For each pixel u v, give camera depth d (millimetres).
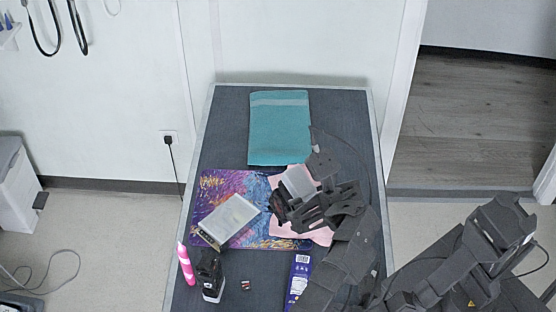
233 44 1739
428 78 3109
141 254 2161
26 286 1996
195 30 1697
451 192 2435
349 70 1807
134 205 2359
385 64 1777
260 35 1707
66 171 2322
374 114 1634
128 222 2285
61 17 1646
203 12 1640
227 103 1656
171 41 1734
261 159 1440
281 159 1441
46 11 1622
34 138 2147
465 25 3072
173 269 1212
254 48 1750
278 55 1770
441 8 2992
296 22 1661
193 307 1133
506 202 763
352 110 1637
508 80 3135
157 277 2080
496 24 3039
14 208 2032
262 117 1568
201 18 1658
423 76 3123
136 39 1727
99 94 1933
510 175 2519
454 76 3137
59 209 2324
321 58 1772
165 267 2118
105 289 2022
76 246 2173
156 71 1840
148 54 1779
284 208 958
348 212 755
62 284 2016
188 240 1266
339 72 1817
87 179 2358
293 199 871
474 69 3205
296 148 1476
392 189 2449
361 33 1682
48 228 2237
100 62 1808
